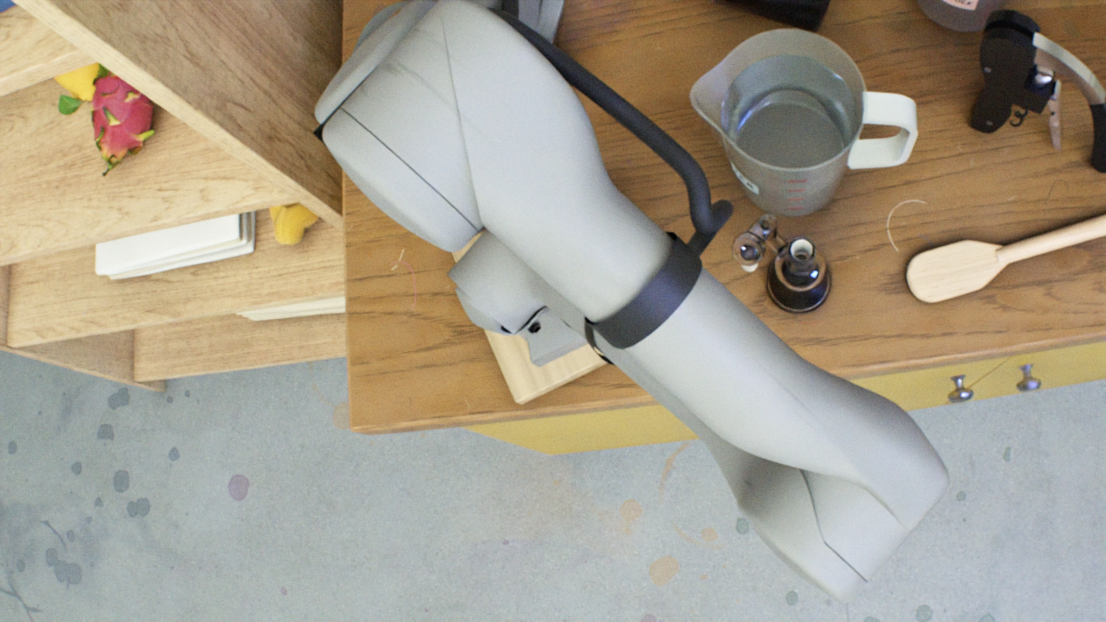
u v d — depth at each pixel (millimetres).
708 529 1601
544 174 312
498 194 311
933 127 761
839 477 336
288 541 1772
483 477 1712
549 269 323
